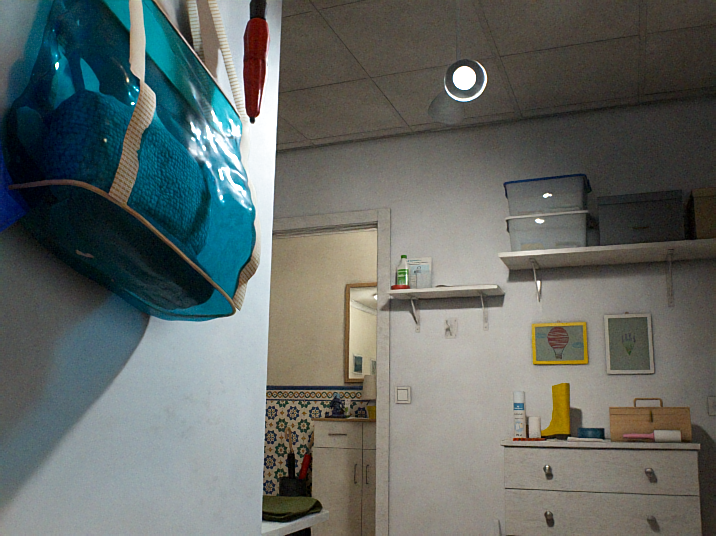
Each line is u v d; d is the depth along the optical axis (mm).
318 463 5104
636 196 3035
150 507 1066
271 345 5840
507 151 3631
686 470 2691
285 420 5662
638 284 3267
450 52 2959
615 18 2665
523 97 3375
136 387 1055
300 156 4093
